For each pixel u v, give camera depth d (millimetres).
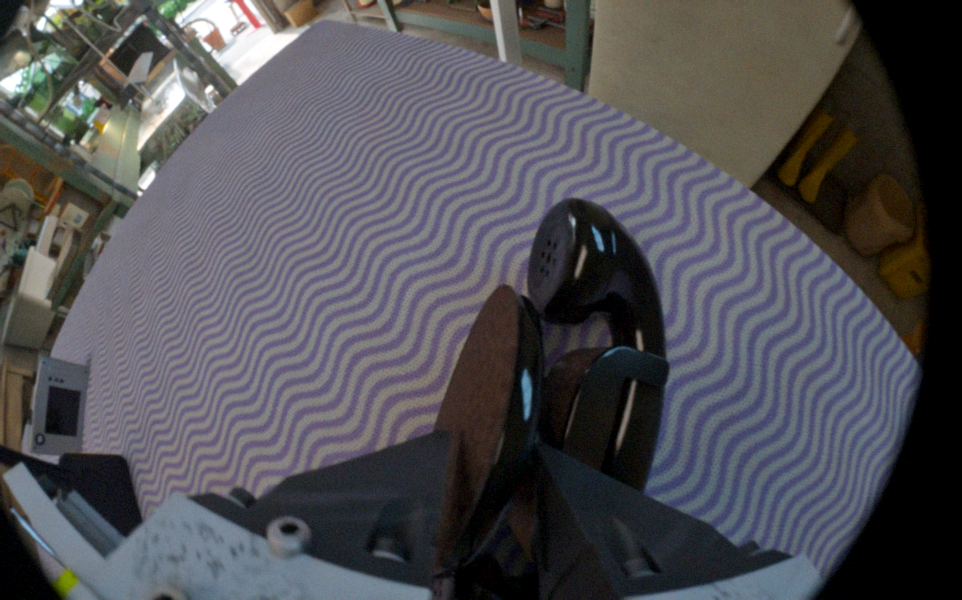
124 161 815
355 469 60
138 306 295
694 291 147
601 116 206
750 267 139
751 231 146
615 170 188
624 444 109
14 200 1496
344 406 181
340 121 289
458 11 1470
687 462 118
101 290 356
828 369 102
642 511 50
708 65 602
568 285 114
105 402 261
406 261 206
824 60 317
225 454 190
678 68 688
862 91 459
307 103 325
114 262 367
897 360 77
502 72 253
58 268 608
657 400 113
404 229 216
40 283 1284
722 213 156
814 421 96
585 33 963
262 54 2836
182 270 284
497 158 217
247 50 3142
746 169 720
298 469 173
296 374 198
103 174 589
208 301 252
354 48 351
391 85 289
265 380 204
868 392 84
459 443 97
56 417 229
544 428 111
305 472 54
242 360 216
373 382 182
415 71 288
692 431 123
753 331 128
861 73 424
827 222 766
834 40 263
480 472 69
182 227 317
